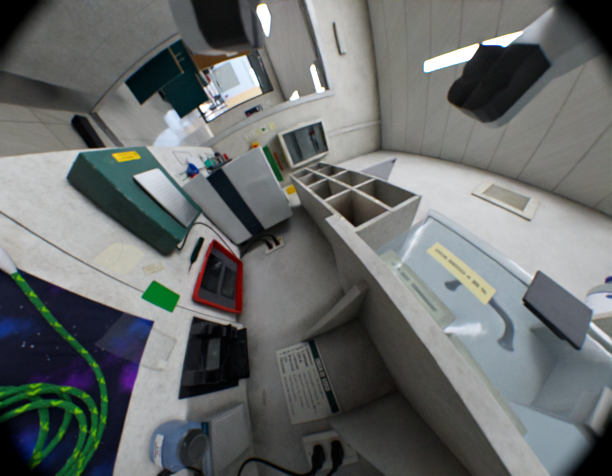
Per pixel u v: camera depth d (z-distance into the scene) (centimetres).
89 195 9.6
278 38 123.7
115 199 12.7
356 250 12.1
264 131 90.1
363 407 15.8
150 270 19.8
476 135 41.6
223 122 276.8
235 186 46.2
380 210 27.5
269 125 88.5
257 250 70.1
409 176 70.0
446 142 62.7
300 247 59.9
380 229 26.5
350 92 82.5
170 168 35.3
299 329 34.8
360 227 24.5
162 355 13.9
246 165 42.6
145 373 9.8
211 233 49.7
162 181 22.3
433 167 68.3
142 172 17.7
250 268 61.8
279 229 76.8
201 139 209.1
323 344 29.7
